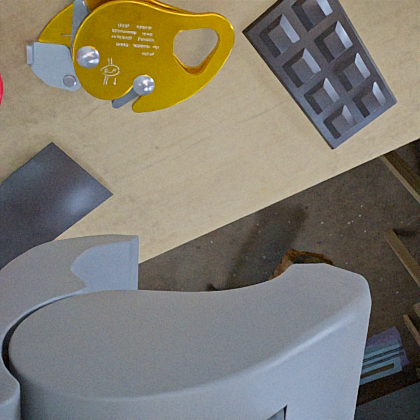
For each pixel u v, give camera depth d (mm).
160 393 76
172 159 382
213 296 114
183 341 92
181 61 335
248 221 1842
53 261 129
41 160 353
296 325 102
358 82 363
